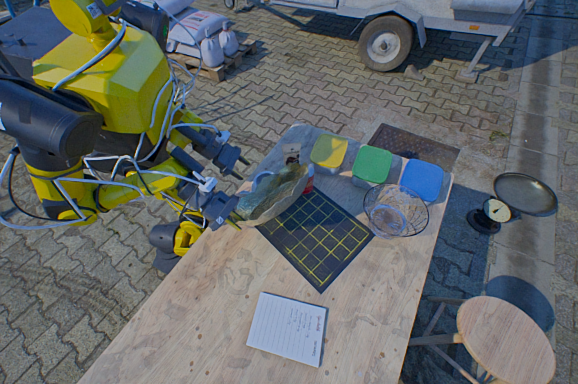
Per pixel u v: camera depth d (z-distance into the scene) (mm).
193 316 780
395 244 865
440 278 1508
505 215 1514
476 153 2044
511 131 2158
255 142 2313
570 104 2280
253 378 679
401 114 2389
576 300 1401
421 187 912
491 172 1923
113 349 746
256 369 690
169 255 1522
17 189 2193
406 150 2122
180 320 777
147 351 735
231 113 2591
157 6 701
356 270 824
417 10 2382
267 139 2327
